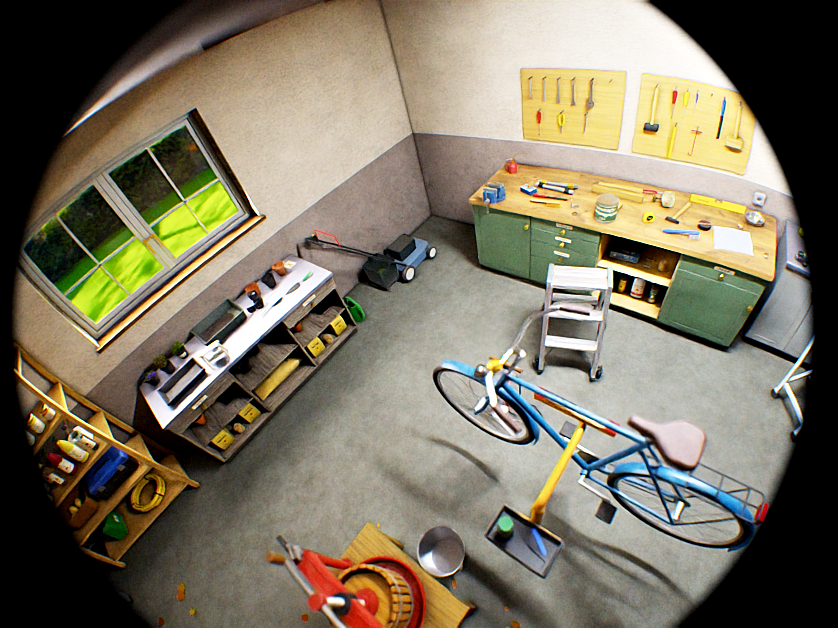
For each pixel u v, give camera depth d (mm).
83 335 2171
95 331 2343
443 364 1924
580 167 2948
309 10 2486
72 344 2127
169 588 2303
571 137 2791
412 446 2663
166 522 2679
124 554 2540
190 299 2706
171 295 2577
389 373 3156
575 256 2826
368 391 3084
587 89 2435
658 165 2504
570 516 2101
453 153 3727
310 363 3303
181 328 2727
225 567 2353
